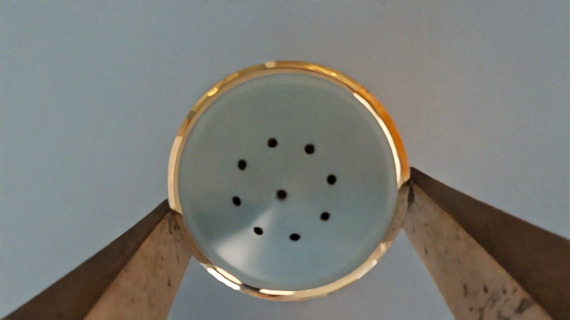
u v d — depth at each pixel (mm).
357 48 141
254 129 79
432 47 139
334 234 79
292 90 85
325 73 88
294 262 82
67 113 148
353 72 141
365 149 83
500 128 139
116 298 59
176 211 91
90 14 146
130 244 75
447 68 139
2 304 154
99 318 53
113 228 149
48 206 150
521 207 139
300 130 77
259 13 142
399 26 140
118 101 147
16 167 151
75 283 59
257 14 142
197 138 88
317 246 79
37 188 151
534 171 138
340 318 145
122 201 148
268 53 143
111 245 75
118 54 146
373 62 141
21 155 151
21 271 153
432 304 143
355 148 81
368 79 141
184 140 90
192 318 148
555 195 138
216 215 82
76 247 150
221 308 148
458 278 63
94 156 148
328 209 75
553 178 138
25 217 152
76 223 150
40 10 148
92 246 150
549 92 136
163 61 145
